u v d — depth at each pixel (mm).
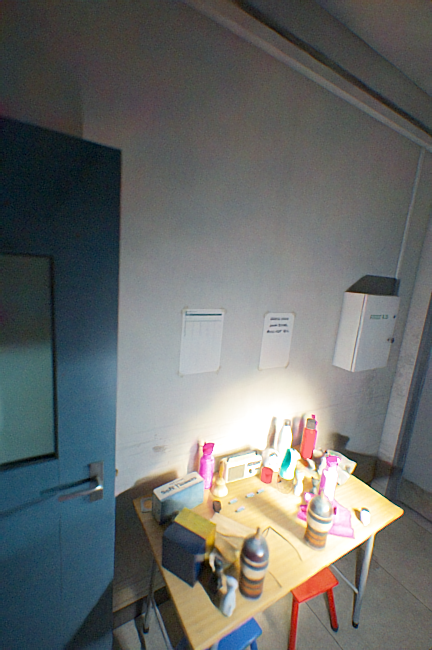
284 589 976
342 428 2092
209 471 1371
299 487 1397
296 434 1831
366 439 2308
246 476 1479
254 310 1444
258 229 1354
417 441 2305
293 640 1377
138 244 1091
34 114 859
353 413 2125
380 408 2317
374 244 1827
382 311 1761
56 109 883
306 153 1403
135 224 1070
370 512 1338
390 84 1597
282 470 1388
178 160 1101
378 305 1725
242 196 1274
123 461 1251
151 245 1117
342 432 2103
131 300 1122
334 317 1778
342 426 2086
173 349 1260
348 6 1264
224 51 1102
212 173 1181
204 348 1340
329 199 1546
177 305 1225
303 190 1442
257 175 1290
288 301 1551
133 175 1032
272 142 1293
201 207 1188
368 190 1690
